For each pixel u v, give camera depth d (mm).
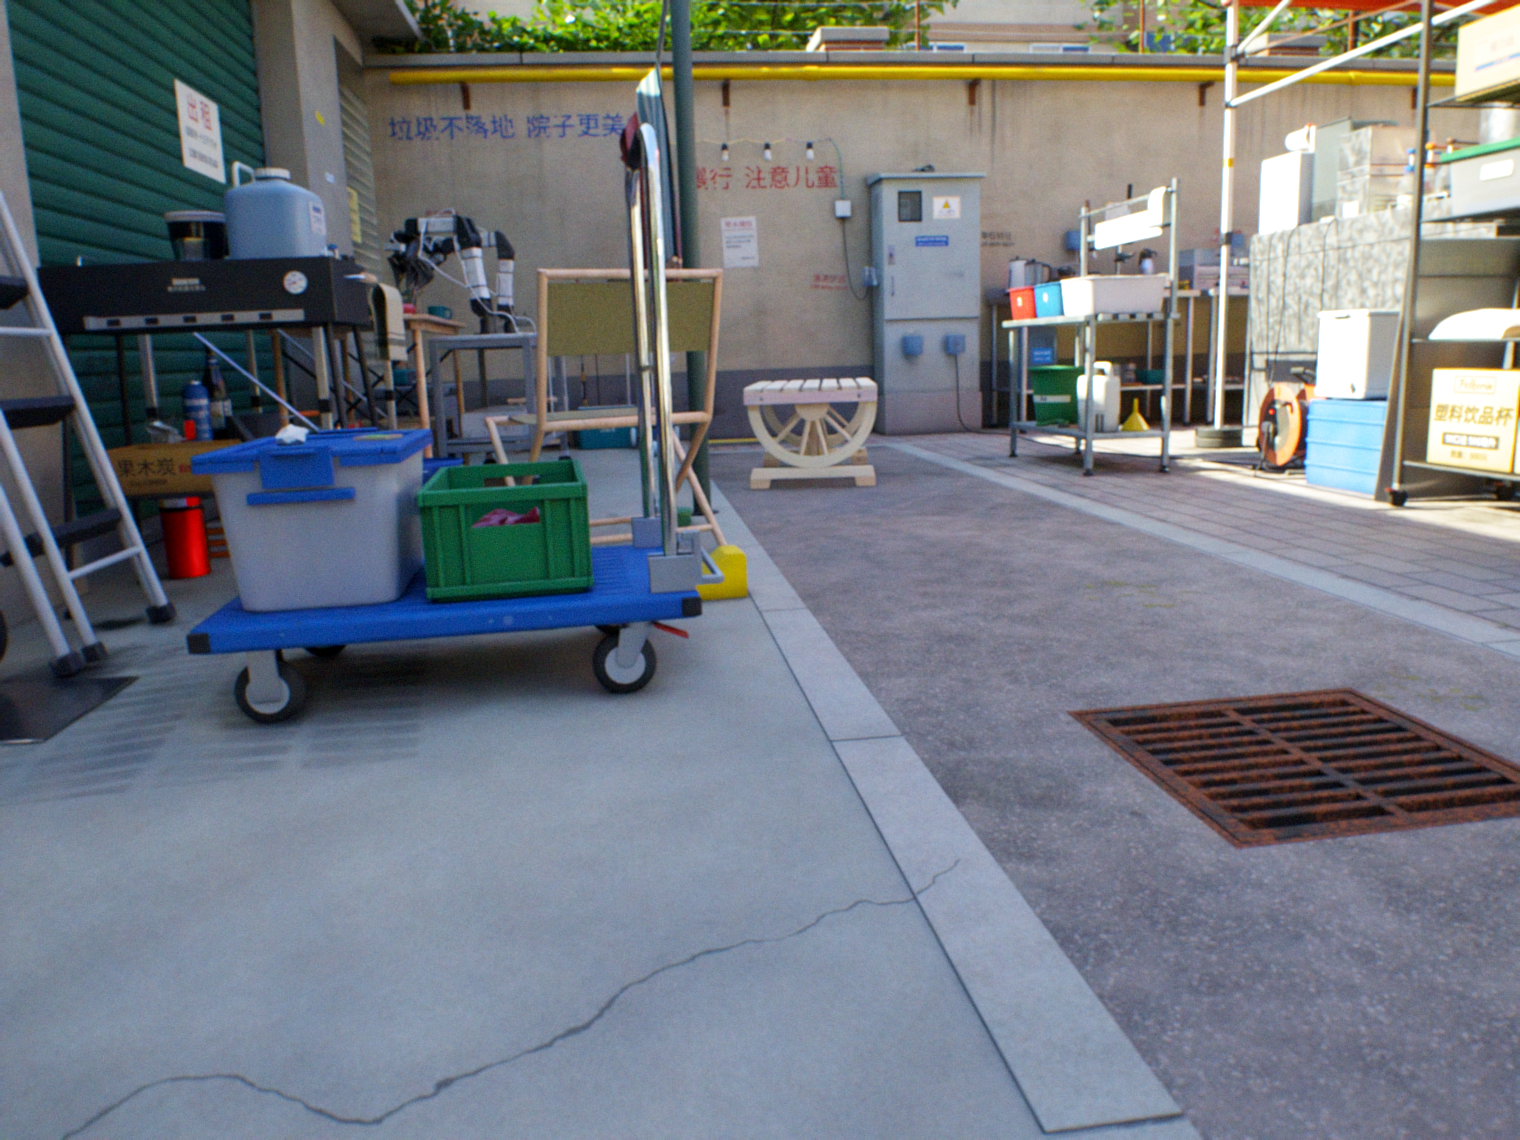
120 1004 891
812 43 6624
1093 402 4172
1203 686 1624
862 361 6718
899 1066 786
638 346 1979
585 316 2525
